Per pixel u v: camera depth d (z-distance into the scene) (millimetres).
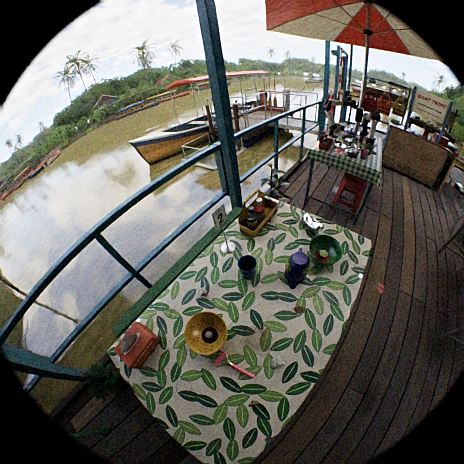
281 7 656
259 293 689
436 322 877
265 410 394
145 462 492
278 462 523
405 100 2757
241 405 414
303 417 740
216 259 822
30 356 463
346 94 3414
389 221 1739
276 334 572
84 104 23015
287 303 645
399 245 1499
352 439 527
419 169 2044
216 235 1321
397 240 1545
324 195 2165
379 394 699
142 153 4263
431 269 1218
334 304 609
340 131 1877
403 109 2905
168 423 365
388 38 826
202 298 699
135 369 501
